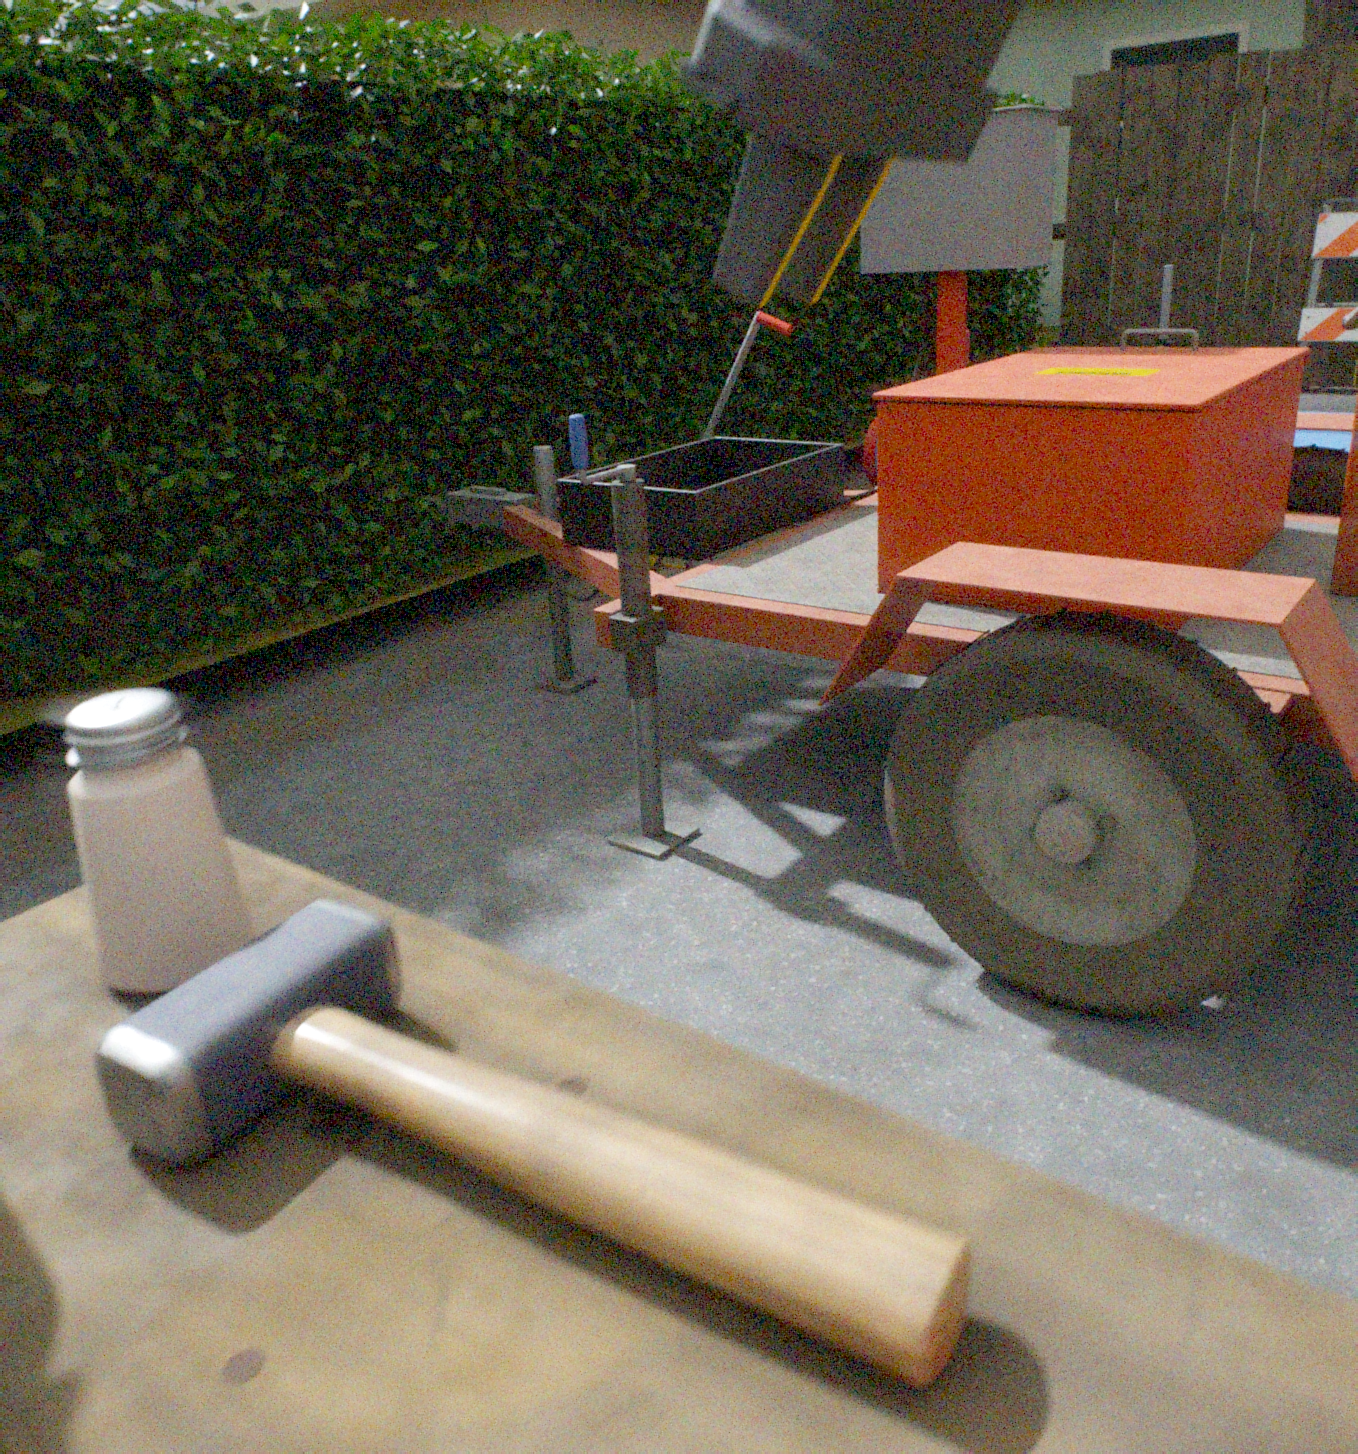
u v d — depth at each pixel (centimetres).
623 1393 28.4
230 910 45.7
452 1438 27.6
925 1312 27.0
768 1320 30.1
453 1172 35.5
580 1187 31.5
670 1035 41.1
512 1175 32.8
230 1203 34.8
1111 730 154.4
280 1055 37.4
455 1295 31.3
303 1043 37.2
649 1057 40.0
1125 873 163.1
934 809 174.2
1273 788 144.6
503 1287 31.5
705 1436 27.3
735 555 246.4
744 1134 36.3
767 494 260.2
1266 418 211.0
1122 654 150.2
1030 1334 29.3
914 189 256.1
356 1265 32.4
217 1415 28.4
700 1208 30.1
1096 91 652.2
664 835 228.1
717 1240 29.5
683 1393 28.3
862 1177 34.4
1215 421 182.7
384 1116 35.7
